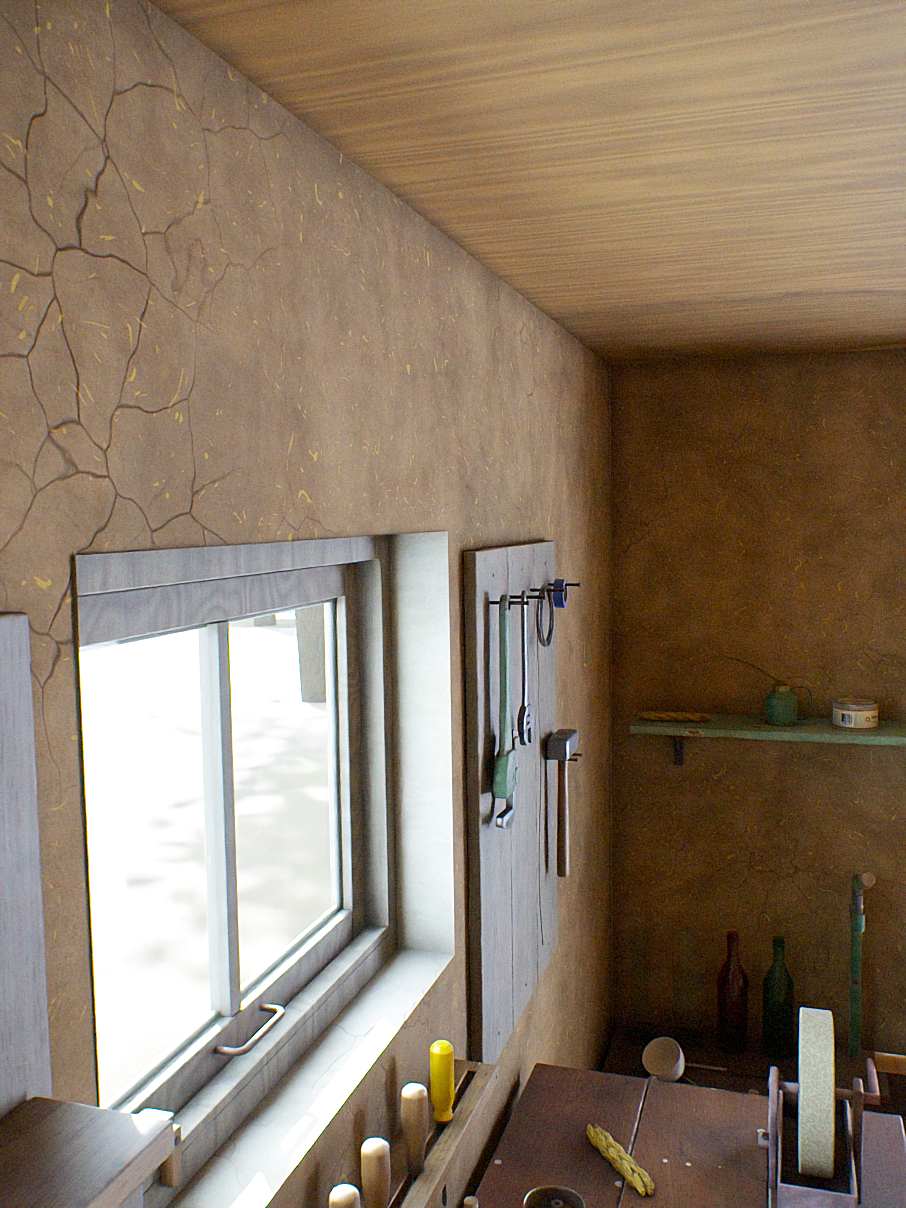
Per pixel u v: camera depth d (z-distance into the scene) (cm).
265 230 95.0
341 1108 113.3
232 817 114.4
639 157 113.6
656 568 275.9
